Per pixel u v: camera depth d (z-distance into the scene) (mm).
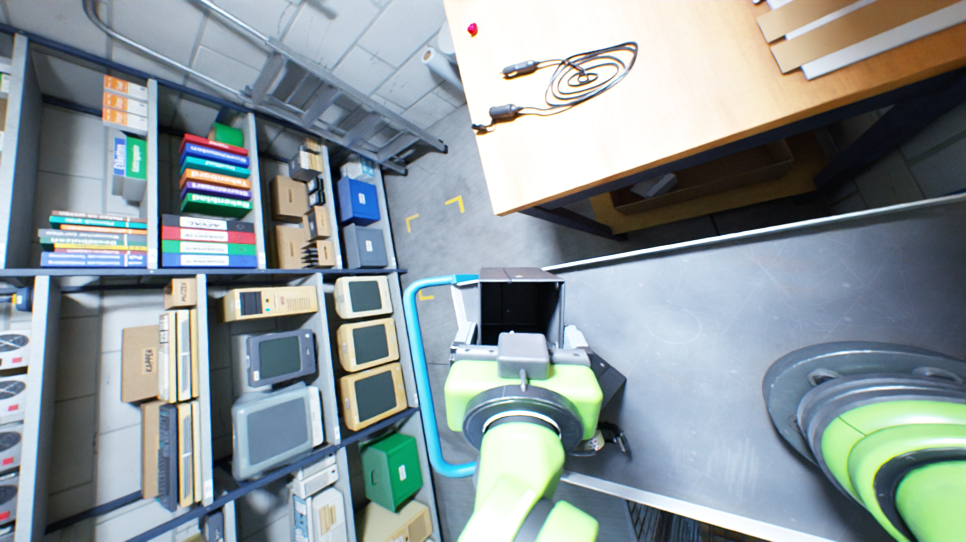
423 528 1707
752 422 349
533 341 195
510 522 103
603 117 454
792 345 331
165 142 1701
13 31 1071
